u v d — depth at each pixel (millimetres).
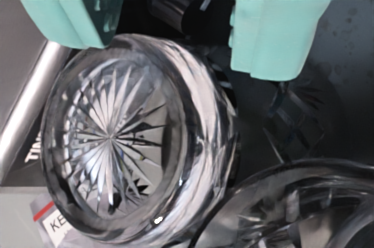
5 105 206
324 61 229
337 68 226
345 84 224
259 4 76
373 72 218
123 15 217
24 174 230
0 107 205
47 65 209
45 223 304
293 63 93
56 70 212
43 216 309
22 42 195
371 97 218
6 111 208
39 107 217
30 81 211
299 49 88
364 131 218
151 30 231
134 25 223
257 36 86
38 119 218
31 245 314
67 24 93
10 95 205
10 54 195
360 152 219
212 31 259
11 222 324
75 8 88
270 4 74
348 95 223
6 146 219
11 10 186
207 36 261
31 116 217
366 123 218
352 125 221
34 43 199
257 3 76
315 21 80
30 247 314
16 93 207
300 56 91
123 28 220
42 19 94
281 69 96
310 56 233
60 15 91
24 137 220
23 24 192
